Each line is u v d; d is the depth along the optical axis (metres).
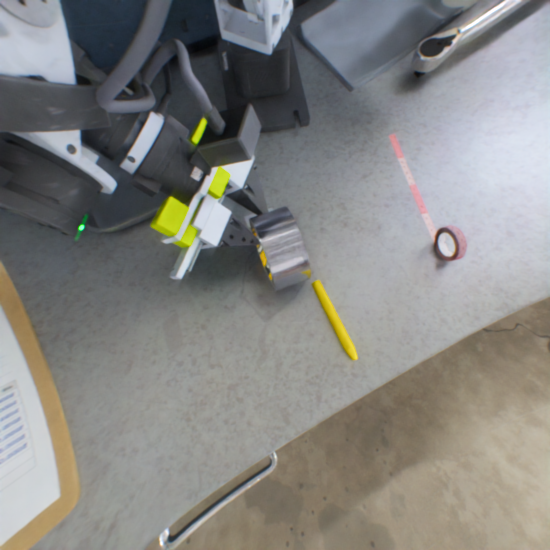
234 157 0.256
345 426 1.139
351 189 0.450
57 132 0.211
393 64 0.535
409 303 0.384
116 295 0.398
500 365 1.209
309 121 0.493
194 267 0.410
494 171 0.452
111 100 0.217
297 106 0.499
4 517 0.322
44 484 0.326
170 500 0.317
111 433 0.340
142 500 0.319
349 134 0.488
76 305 0.395
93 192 0.261
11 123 0.190
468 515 1.058
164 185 0.294
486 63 0.523
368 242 0.417
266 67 0.469
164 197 0.445
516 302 0.381
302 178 0.460
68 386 0.359
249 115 0.253
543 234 0.413
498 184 0.444
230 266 0.409
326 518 1.049
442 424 1.137
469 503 1.067
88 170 0.243
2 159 0.230
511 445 1.121
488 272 0.396
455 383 1.186
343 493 1.069
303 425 0.336
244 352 0.366
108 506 0.320
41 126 0.199
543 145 0.463
